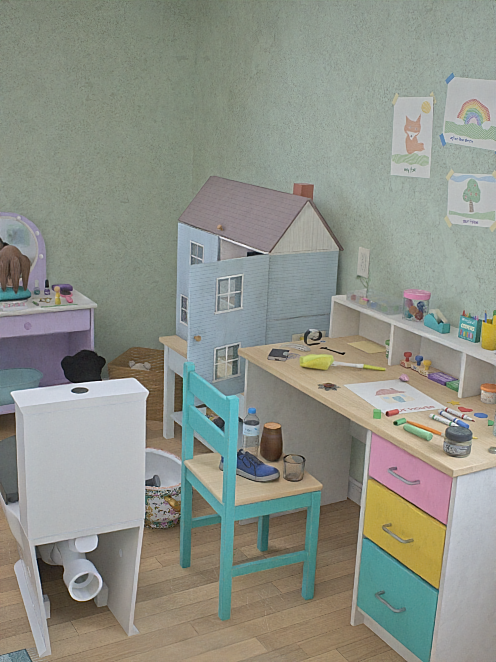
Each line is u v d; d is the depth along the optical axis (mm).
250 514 2701
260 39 3887
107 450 2456
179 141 4533
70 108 4198
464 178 2874
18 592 2858
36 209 4244
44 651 2542
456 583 2377
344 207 3473
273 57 3809
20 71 4032
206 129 4425
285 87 3752
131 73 4305
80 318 4107
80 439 2410
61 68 4124
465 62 2812
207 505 3519
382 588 2602
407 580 2492
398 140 3143
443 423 2535
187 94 4486
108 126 4318
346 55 3355
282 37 3730
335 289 3507
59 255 4366
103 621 2727
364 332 3386
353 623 2757
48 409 2343
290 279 3383
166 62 4382
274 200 3466
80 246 4410
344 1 3329
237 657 2584
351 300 3264
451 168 2923
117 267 4543
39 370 4428
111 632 2674
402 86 3093
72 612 2765
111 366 4327
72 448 2406
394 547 2530
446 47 2879
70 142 4242
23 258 3995
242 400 3446
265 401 3272
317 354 3147
